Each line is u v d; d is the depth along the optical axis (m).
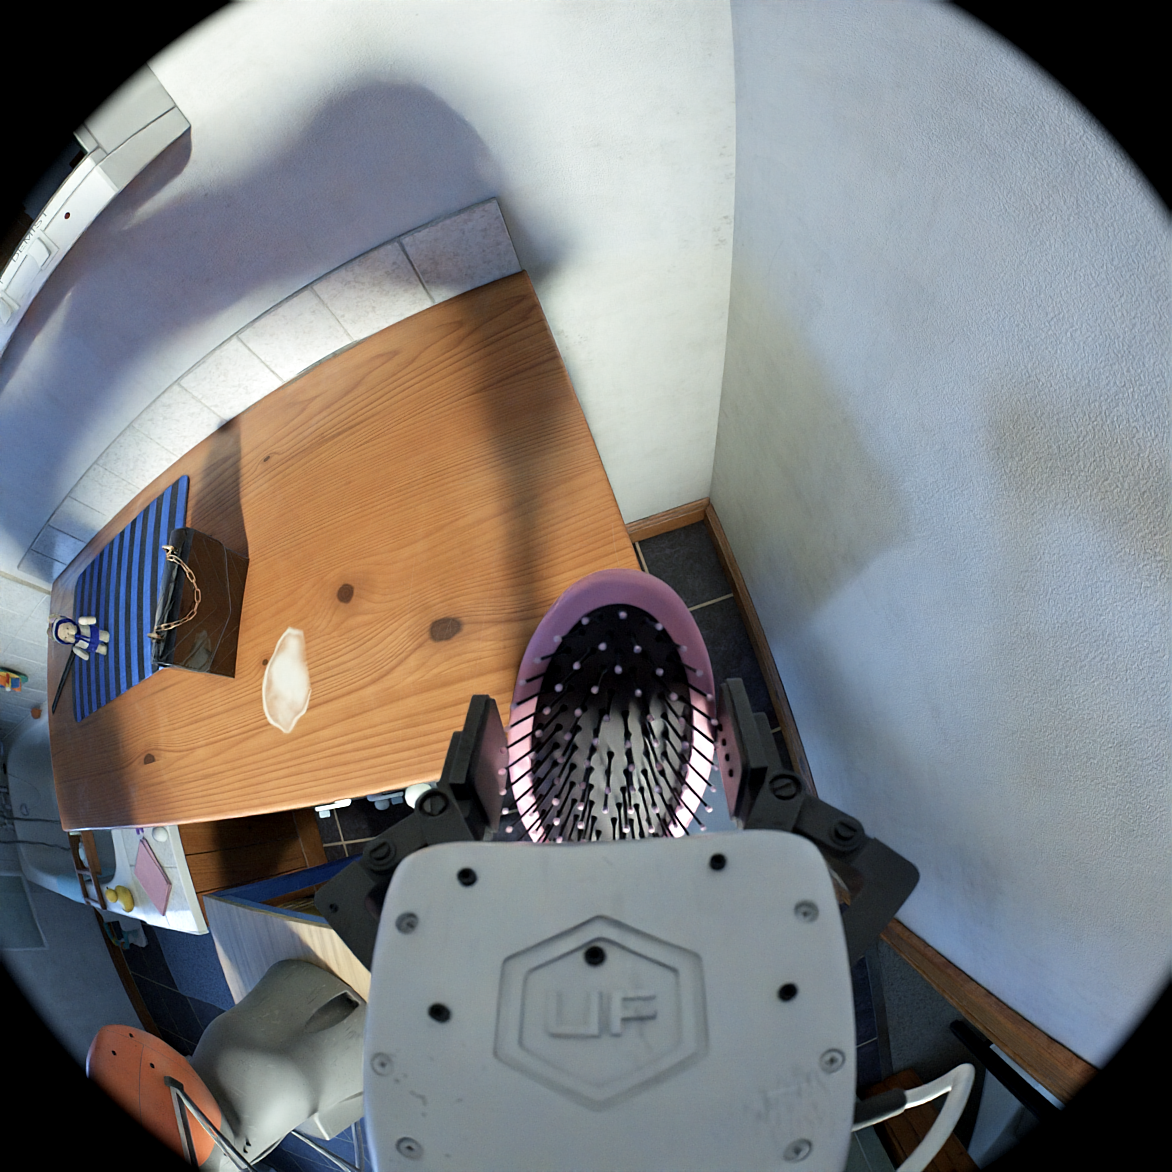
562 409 0.396
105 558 0.479
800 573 0.726
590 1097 0.052
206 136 0.165
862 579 0.519
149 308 0.288
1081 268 0.104
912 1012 0.808
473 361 0.427
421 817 0.126
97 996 0.784
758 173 0.341
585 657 0.153
